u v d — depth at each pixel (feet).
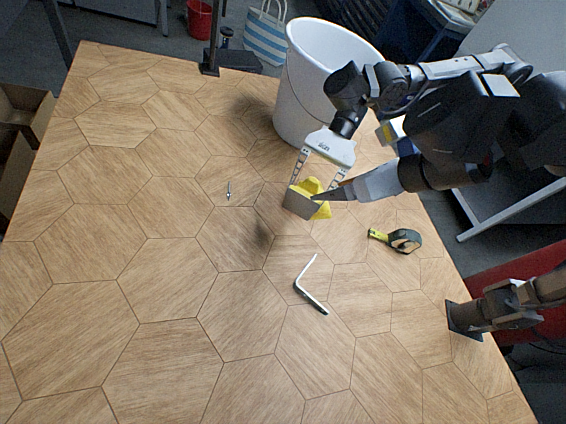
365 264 2.252
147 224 1.860
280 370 1.624
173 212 1.969
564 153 0.785
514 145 0.832
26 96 4.153
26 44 5.856
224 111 2.754
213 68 3.022
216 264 1.857
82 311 1.480
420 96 8.293
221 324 1.661
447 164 0.936
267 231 2.130
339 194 1.311
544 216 7.205
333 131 1.824
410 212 2.795
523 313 1.705
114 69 2.591
